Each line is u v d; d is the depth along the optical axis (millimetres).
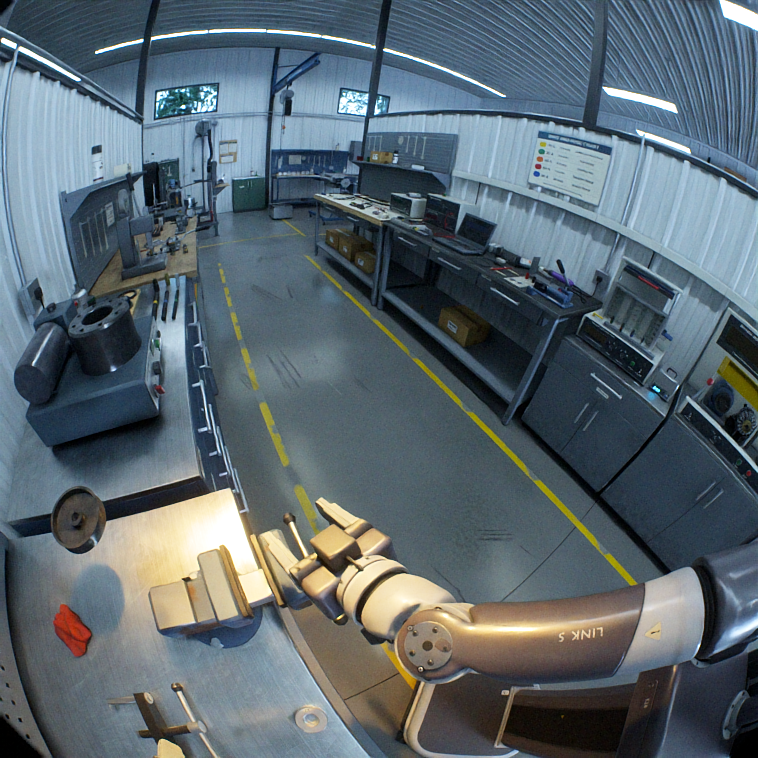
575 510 1499
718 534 772
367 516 1419
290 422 1834
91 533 259
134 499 478
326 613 217
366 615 190
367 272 3329
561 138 1596
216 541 449
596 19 815
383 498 1512
